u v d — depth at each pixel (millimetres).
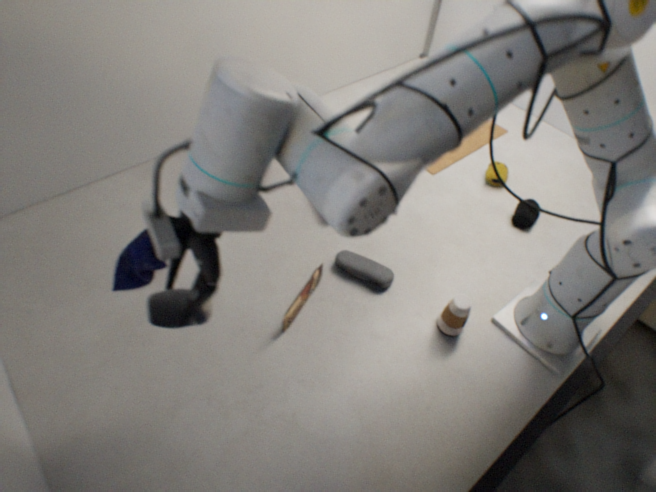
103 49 1055
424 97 477
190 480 777
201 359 927
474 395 914
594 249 780
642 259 723
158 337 954
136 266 1048
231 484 777
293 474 794
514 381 941
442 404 897
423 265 1136
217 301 1024
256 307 1020
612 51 594
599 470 1597
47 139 1103
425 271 1124
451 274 1123
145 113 1232
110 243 1117
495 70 478
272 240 1159
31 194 1166
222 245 1136
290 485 782
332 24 1470
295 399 884
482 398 911
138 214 1189
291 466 803
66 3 949
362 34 1591
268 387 897
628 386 1823
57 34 974
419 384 922
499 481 812
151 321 674
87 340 939
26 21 923
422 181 1357
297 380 911
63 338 938
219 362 925
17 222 1142
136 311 993
